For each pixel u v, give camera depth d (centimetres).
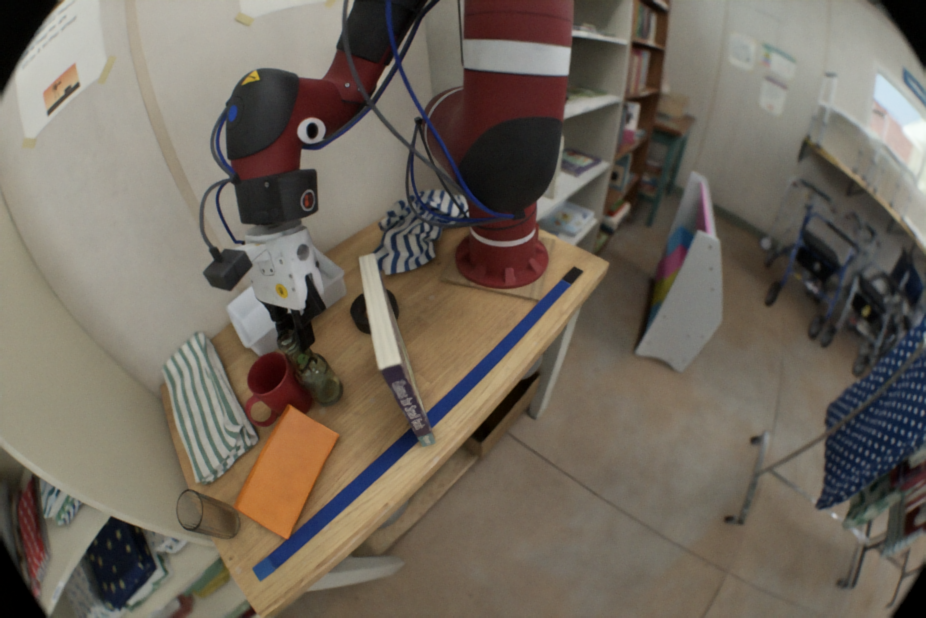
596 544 93.2
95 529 14.5
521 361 55.1
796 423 106.4
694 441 113.8
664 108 182.4
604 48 91.9
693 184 127.0
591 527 97.9
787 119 130.4
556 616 76.5
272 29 37.0
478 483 113.0
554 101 25.3
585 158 126.3
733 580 68.5
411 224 71.0
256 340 53.0
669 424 120.9
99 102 17.6
